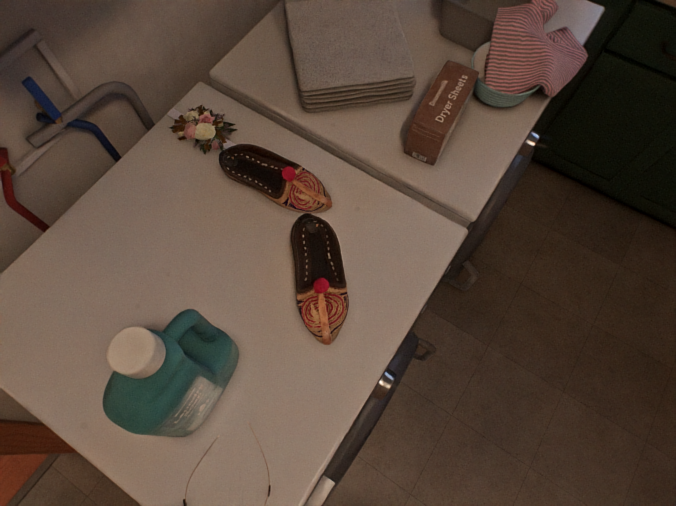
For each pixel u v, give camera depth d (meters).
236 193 0.884
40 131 0.804
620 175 1.774
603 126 1.658
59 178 0.919
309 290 0.758
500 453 1.602
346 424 0.718
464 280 1.856
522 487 1.561
